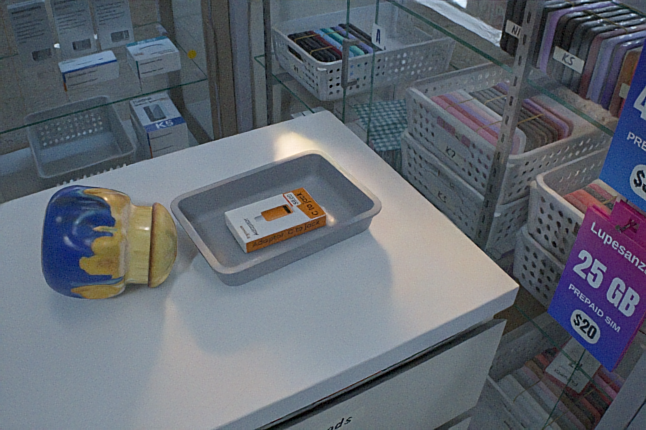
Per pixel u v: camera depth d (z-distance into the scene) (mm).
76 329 549
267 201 672
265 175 699
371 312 576
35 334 542
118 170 747
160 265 549
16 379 501
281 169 709
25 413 476
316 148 792
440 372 629
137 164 757
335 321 567
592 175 779
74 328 550
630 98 455
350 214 686
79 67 1358
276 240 641
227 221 656
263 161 767
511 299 614
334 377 521
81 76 1355
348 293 595
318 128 830
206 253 584
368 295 593
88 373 511
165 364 523
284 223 644
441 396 671
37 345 532
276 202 671
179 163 760
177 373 516
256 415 494
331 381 523
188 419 481
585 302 569
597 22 582
